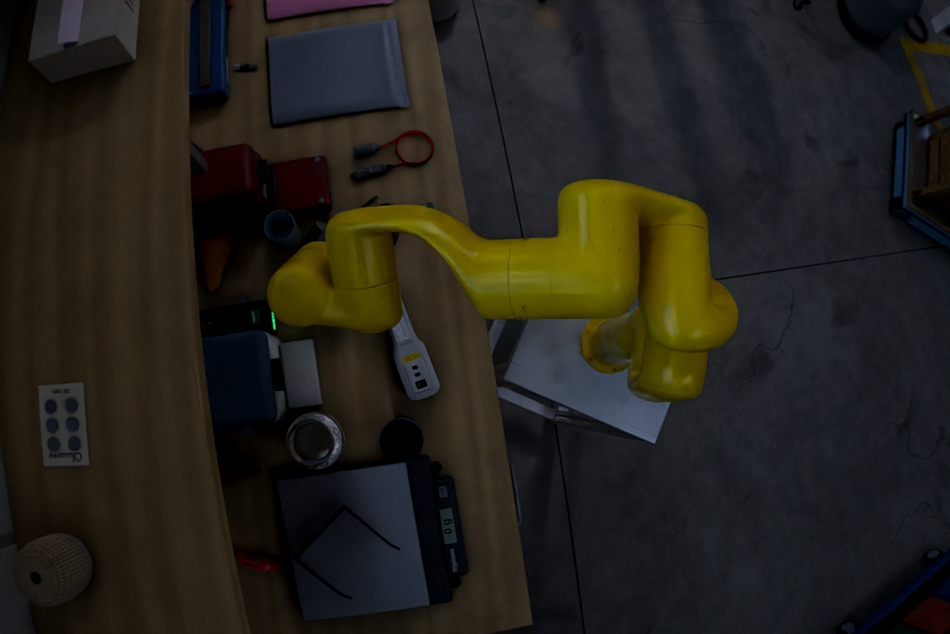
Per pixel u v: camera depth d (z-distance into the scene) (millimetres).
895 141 2238
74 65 593
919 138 2109
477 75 2173
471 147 2131
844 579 1999
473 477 1097
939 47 2415
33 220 589
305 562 1010
